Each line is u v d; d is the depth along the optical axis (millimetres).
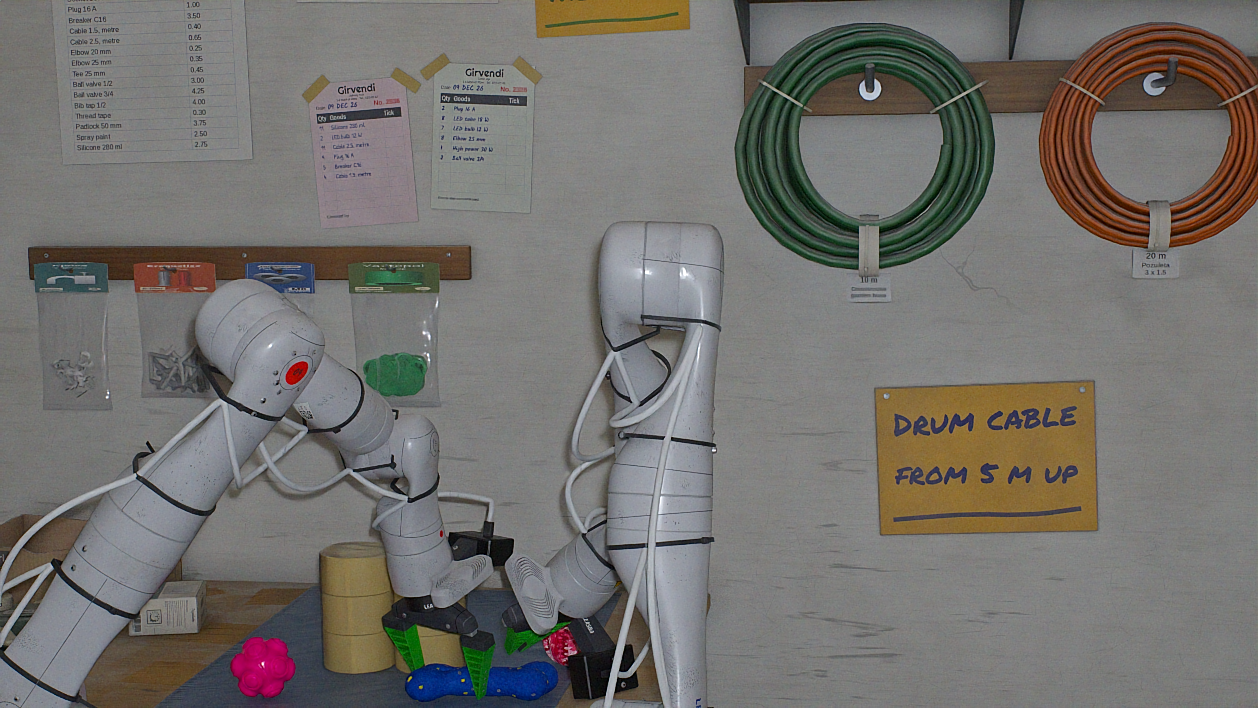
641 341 1511
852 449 2423
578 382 2469
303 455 2543
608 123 2419
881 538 2431
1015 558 2407
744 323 2424
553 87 2424
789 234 2338
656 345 2446
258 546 2570
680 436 1445
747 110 2307
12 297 2580
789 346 2418
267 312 1554
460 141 2451
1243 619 2371
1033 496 2390
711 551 2470
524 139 2437
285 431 2542
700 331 1443
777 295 2412
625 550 1446
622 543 1448
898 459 2411
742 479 2451
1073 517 2385
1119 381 2358
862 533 2435
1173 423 2354
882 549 2433
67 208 2551
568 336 2463
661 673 1387
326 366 1702
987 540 2410
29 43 2529
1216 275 2323
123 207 2538
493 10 2423
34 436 2601
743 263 2414
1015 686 2428
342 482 2539
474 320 2480
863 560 2439
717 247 1470
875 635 2449
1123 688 2407
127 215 2538
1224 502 2357
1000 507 2398
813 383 2420
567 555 1777
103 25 2508
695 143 2404
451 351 2491
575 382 2470
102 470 2592
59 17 2516
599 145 2424
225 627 2302
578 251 2446
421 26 2441
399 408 2513
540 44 2419
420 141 2461
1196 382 2343
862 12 2350
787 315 2414
